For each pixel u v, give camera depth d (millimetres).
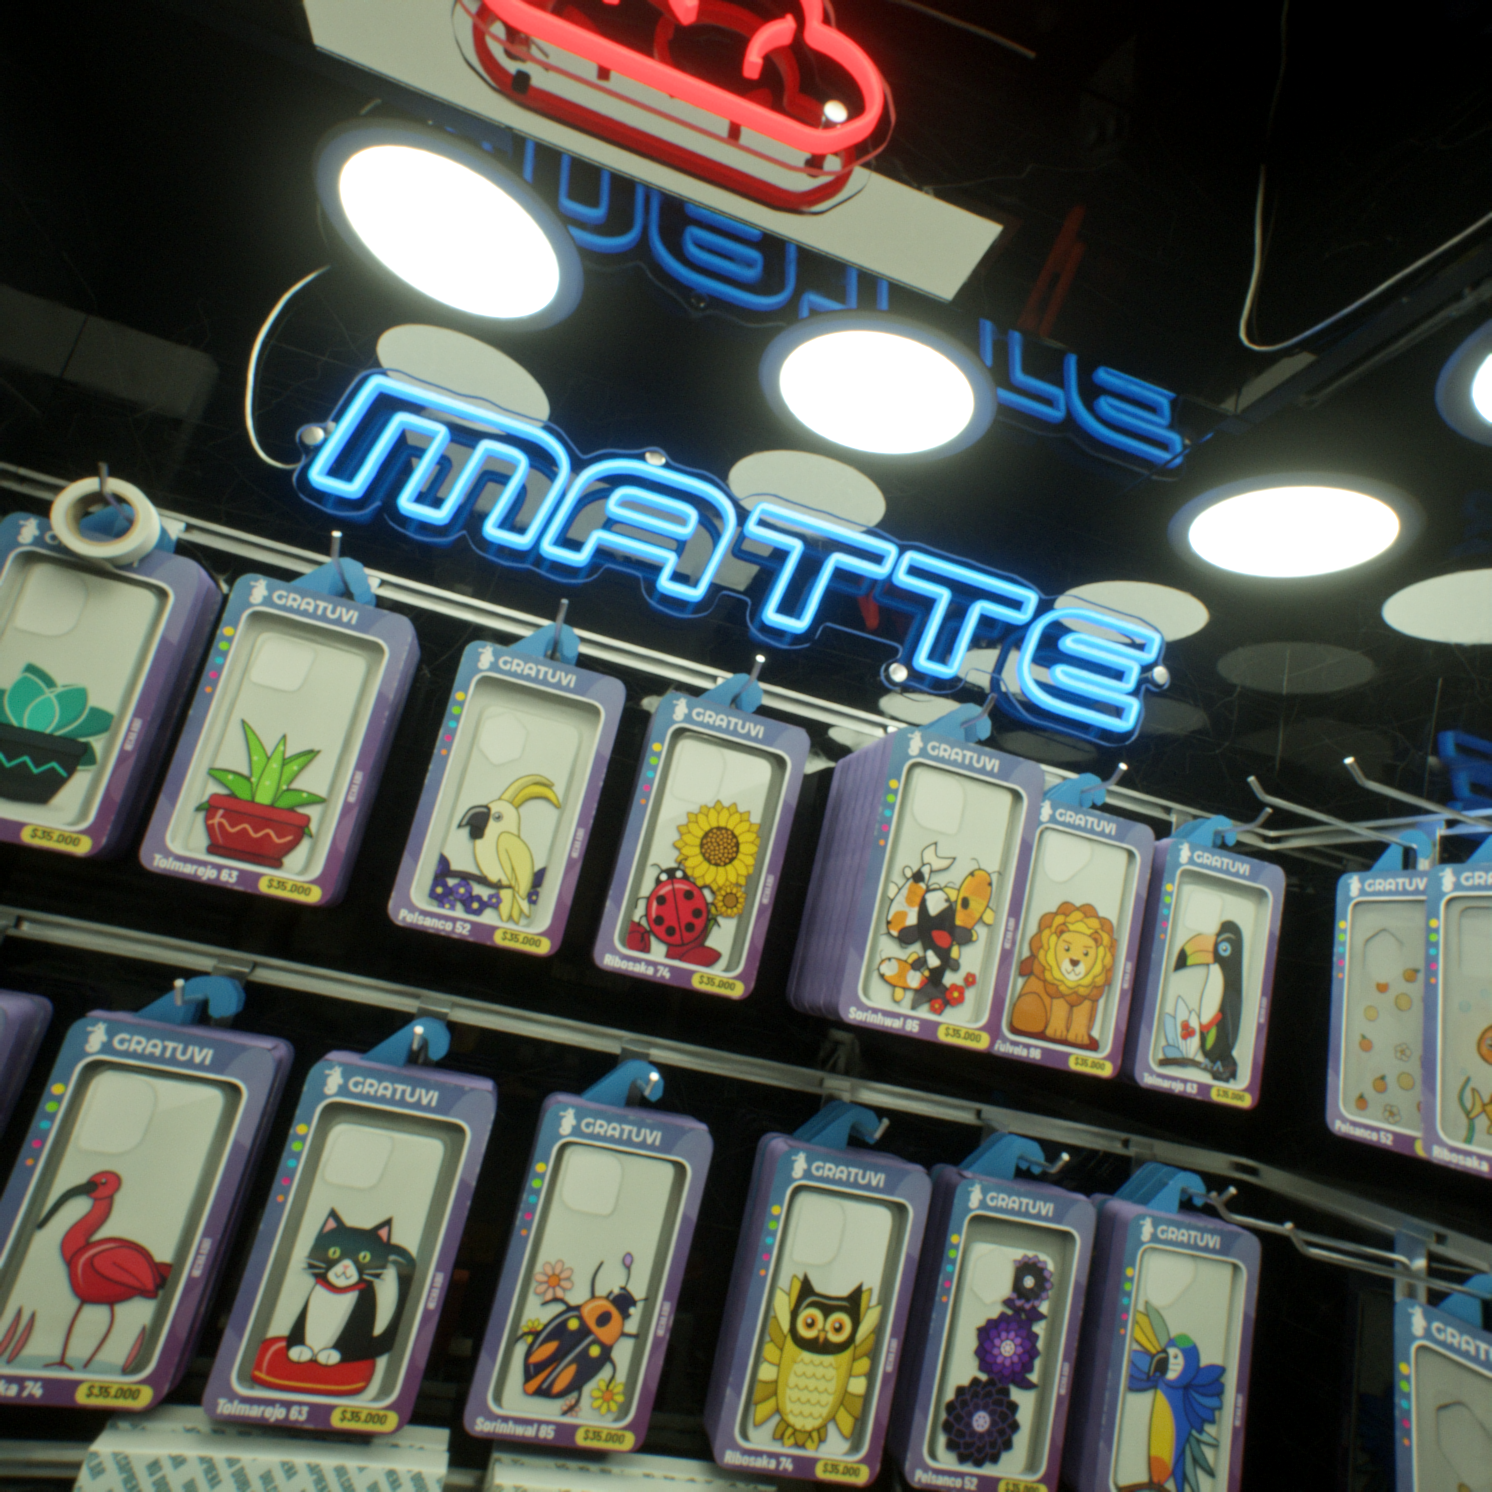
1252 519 782
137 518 594
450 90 557
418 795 681
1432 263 533
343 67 548
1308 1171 737
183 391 689
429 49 558
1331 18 613
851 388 729
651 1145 622
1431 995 651
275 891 594
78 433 666
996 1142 730
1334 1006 733
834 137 584
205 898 635
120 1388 538
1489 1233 607
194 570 613
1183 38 640
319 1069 573
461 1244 637
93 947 613
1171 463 737
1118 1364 675
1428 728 738
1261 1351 738
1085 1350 700
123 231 698
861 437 791
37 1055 596
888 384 714
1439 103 566
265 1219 558
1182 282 677
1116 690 818
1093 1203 734
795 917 736
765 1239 626
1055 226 656
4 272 593
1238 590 905
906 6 656
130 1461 530
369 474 685
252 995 631
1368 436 660
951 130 648
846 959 606
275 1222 559
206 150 639
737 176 597
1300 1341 709
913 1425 641
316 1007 640
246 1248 606
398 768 681
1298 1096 763
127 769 589
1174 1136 786
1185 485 761
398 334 738
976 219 640
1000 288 635
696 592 729
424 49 557
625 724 729
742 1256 658
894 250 618
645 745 694
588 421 766
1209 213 695
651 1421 648
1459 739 711
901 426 763
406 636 633
